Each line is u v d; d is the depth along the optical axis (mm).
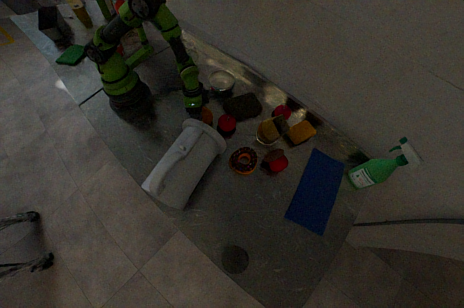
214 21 743
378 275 1215
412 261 1269
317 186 609
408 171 575
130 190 1380
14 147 1424
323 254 518
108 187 1370
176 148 480
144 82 754
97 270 1099
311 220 558
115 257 1156
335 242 535
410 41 346
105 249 1170
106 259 1141
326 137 703
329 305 1116
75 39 882
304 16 485
